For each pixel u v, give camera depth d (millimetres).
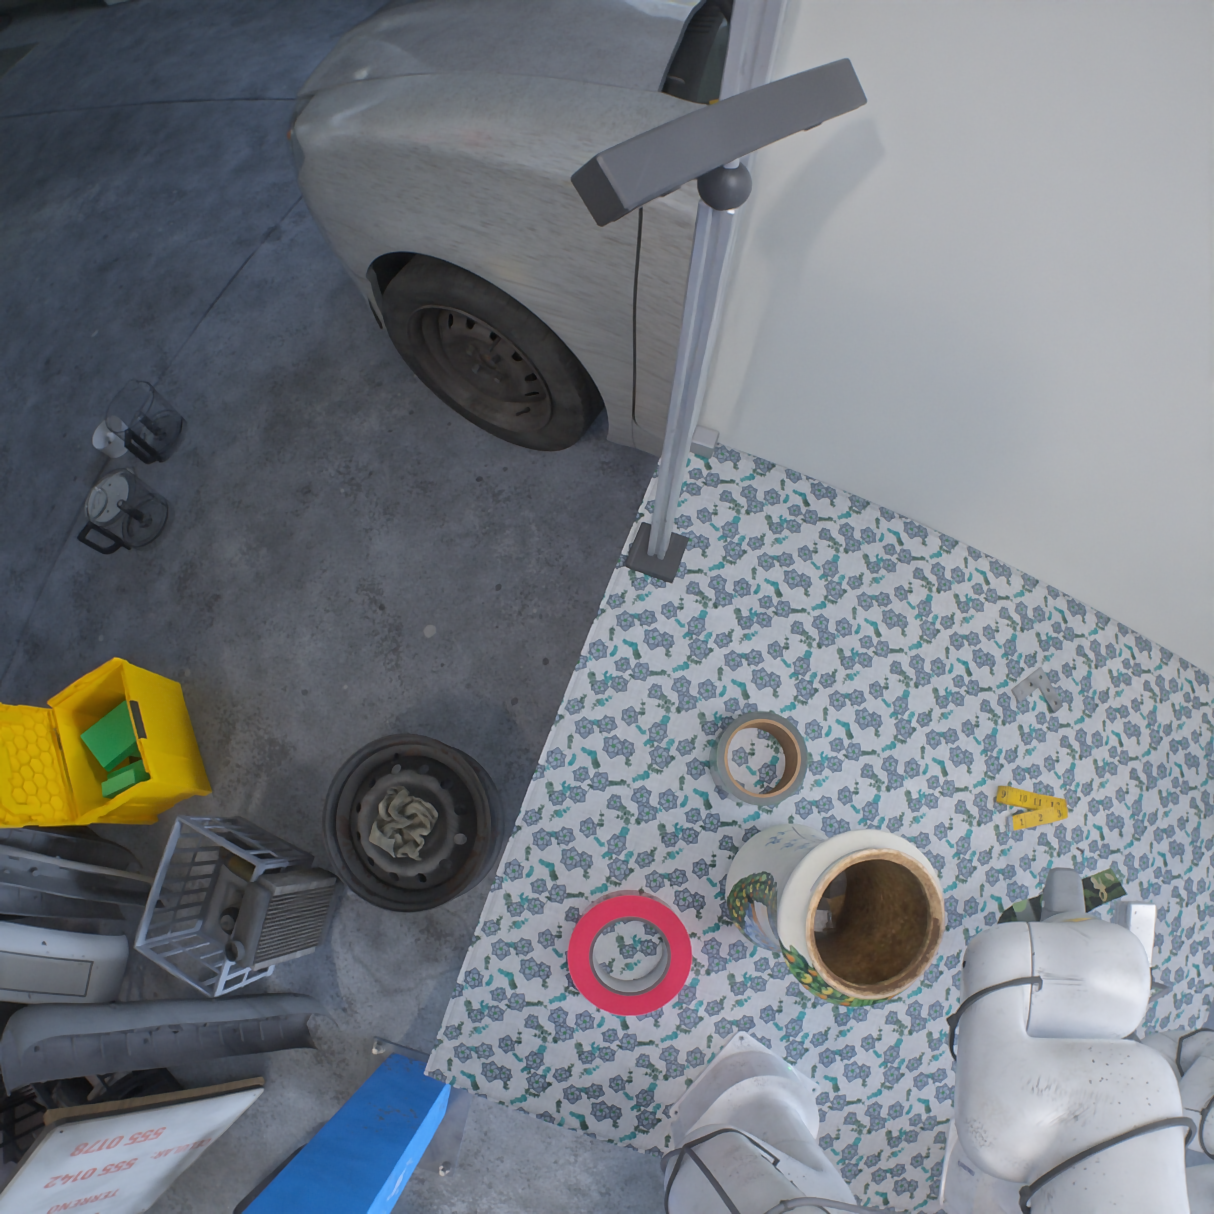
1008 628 723
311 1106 1423
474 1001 648
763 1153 391
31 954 1123
